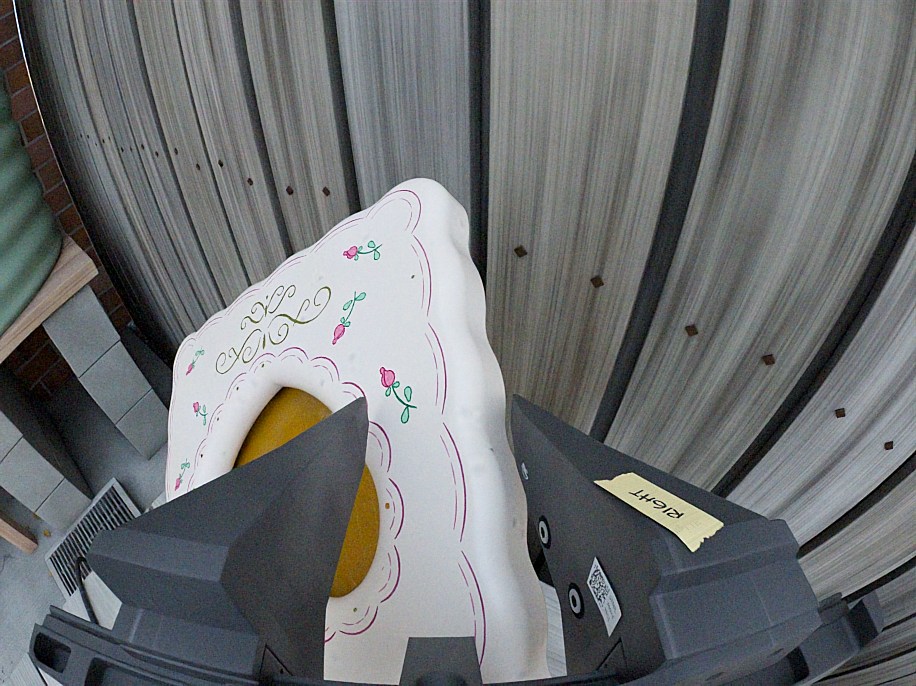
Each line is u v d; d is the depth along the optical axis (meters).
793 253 0.176
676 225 0.226
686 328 0.241
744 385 0.239
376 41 0.230
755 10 0.120
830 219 0.154
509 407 0.393
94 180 0.741
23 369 1.037
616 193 0.218
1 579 0.693
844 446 0.211
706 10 0.143
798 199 0.160
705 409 0.268
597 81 0.185
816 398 0.210
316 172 0.337
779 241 0.178
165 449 1.056
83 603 0.298
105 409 0.864
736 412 0.254
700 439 0.286
